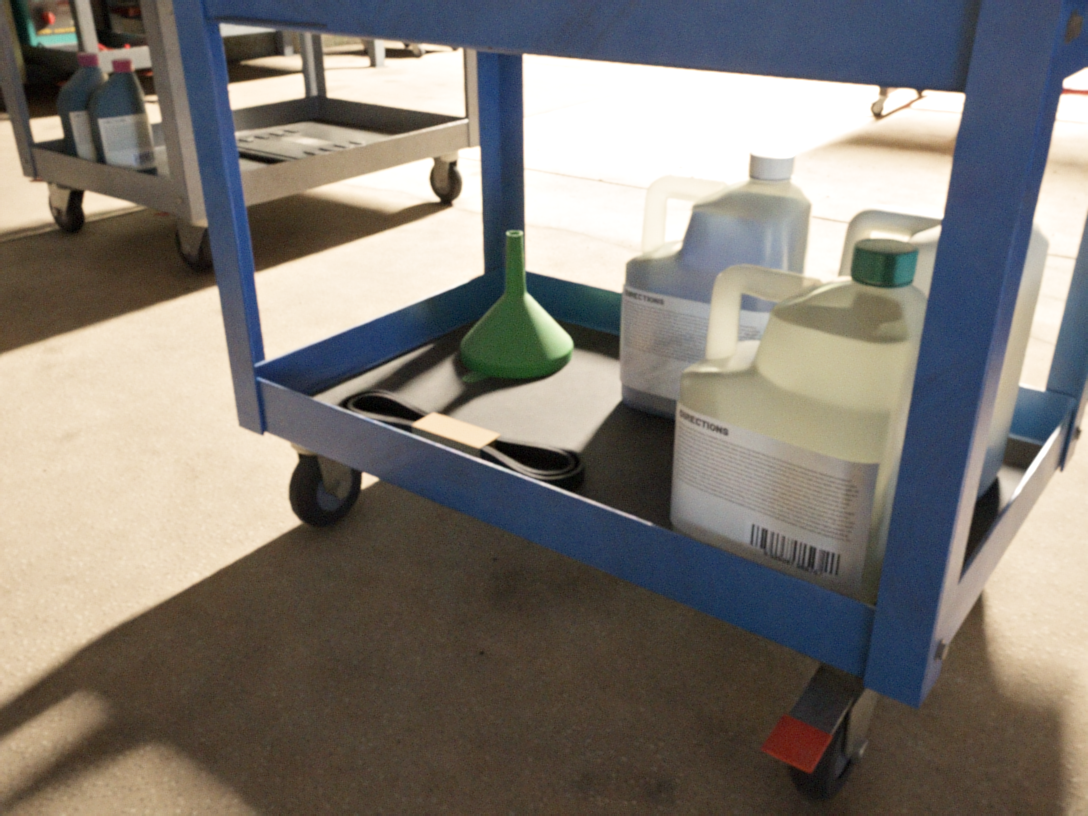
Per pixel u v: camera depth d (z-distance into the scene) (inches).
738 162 112.94
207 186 40.05
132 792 33.13
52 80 161.61
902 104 143.92
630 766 33.95
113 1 161.98
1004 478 40.07
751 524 32.61
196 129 39.19
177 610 41.54
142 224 91.41
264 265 81.14
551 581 43.17
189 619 41.01
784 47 24.84
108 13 162.03
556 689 37.25
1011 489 39.33
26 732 35.57
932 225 36.75
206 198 40.37
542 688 37.30
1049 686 37.47
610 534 34.04
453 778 33.51
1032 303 36.17
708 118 135.97
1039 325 69.10
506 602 41.88
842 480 30.04
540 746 34.75
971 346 24.53
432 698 36.86
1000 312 24.15
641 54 27.16
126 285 76.86
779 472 31.24
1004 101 22.27
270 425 43.67
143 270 80.00
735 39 25.49
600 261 81.94
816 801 32.05
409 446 38.66
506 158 54.15
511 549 45.32
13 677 38.07
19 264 81.23
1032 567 44.10
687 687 37.34
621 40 27.36
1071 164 110.54
